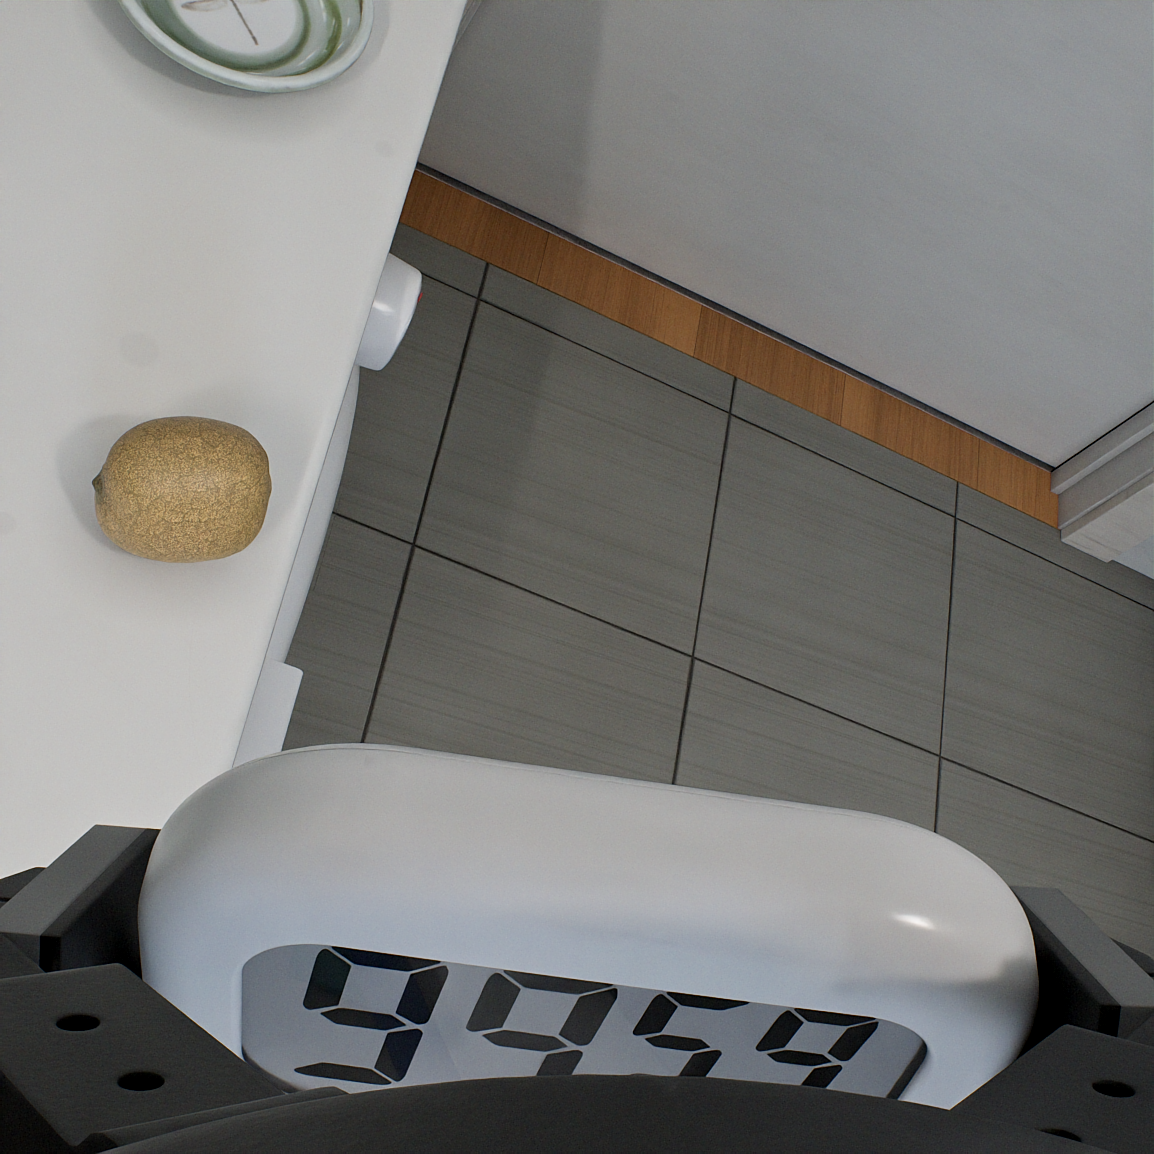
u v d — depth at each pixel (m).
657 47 1.531
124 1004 0.095
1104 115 1.501
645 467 1.698
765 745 1.624
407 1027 0.142
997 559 1.873
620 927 0.124
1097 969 0.133
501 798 0.125
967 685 1.776
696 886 0.123
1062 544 1.932
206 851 0.126
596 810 0.126
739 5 1.473
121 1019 0.093
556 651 1.561
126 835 0.153
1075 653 1.869
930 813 1.682
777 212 1.689
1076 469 1.925
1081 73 1.466
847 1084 0.144
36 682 0.455
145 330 0.515
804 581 1.732
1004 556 1.881
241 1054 0.145
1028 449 1.947
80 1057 0.087
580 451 1.669
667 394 1.751
